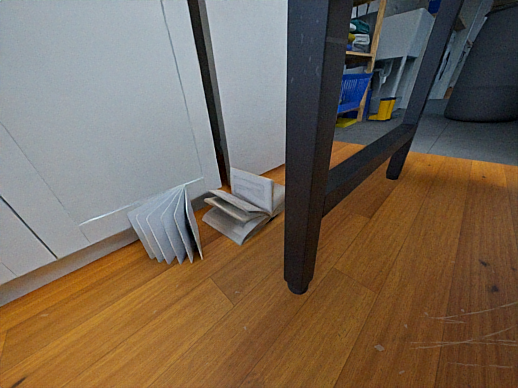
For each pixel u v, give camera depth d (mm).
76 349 321
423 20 1743
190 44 449
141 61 402
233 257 472
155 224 413
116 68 379
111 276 448
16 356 318
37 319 371
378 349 292
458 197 627
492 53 1322
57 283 442
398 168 735
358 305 350
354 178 351
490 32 1322
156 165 494
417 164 881
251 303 368
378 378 263
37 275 425
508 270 390
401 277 393
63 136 359
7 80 297
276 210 599
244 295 383
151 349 313
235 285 404
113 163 428
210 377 277
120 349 316
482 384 251
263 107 754
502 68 1308
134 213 421
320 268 426
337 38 171
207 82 1036
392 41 1850
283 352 297
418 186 708
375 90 2559
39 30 302
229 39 570
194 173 579
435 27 532
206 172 599
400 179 765
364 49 1573
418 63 2167
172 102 470
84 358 309
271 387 263
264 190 563
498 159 865
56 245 400
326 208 300
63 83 337
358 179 372
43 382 286
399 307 342
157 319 354
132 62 393
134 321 354
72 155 377
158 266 464
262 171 882
